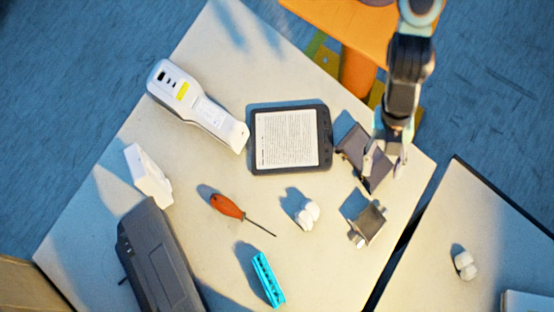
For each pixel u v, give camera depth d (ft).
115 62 6.747
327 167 2.860
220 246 2.807
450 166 3.218
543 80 6.296
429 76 6.408
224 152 2.958
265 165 2.891
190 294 2.434
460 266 2.965
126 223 2.543
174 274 2.454
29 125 6.571
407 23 1.636
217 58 3.130
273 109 2.978
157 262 2.475
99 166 2.983
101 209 2.909
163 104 2.949
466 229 3.103
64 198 6.266
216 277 2.761
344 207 2.823
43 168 6.394
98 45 6.835
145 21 6.893
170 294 2.429
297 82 3.052
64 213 2.917
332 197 2.843
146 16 6.913
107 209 2.907
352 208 2.819
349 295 2.691
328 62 6.501
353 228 2.778
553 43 6.425
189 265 2.753
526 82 6.303
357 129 2.859
